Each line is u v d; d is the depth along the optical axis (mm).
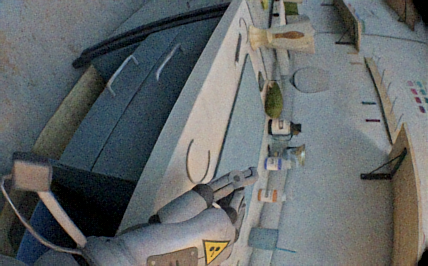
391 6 1332
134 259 134
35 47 756
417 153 627
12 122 692
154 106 410
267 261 656
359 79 999
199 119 333
